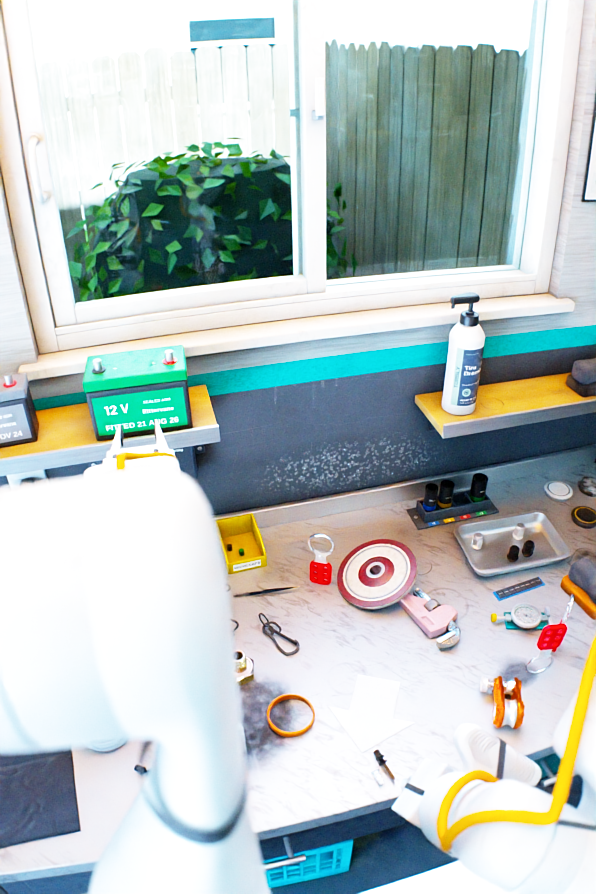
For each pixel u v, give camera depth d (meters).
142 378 0.916
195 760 0.196
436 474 1.350
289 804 0.814
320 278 1.084
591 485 1.345
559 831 0.342
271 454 1.215
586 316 1.217
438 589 1.140
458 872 0.706
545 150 1.056
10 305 0.938
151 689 0.177
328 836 0.900
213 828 0.213
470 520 1.290
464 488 1.372
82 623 0.171
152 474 0.208
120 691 0.174
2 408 0.917
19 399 0.920
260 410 1.156
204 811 0.209
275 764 0.867
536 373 1.265
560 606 1.089
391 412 1.230
